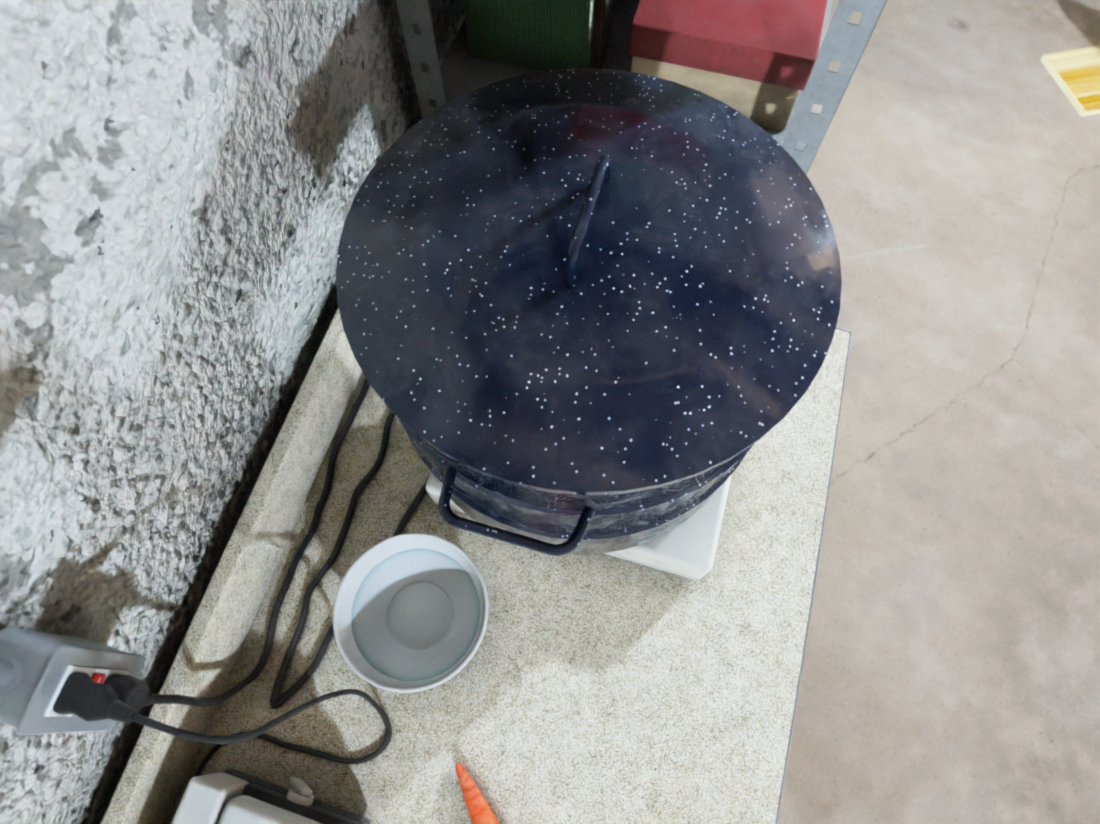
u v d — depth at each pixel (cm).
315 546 75.9
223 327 61.3
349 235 50.1
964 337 181.4
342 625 67.2
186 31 47.4
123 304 48.5
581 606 73.0
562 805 65.8
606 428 43.0
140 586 59.3
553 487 42.8
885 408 173.9
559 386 43.4
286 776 67.1
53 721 45.1
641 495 47.6
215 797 58.3
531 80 55.6
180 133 49.0
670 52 75.3
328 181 72.6
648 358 44.0
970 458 168.5
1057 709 146.1
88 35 40.4
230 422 67.0
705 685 69.8
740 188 49.2
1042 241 193.0
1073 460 167.8
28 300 41.0
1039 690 147.7
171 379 56.2
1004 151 205.8
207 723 68.4
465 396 44.1
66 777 55.3
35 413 43.7
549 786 66.5
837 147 206.9
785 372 45.0
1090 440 169.7
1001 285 187.5
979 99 214.1
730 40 72.4
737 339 44.7
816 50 71.7
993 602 155.1
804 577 73.8
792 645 71.1
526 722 68.7
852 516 163.4
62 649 44.3
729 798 65.8
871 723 145.9
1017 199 198.8
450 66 85.8
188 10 47.3
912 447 169.8
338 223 77.6
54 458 46.2
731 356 44.4
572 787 66.4
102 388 48.8
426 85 80.4
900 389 175.9
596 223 47.5
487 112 53.2
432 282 46.4
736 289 45.9
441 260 47.1
